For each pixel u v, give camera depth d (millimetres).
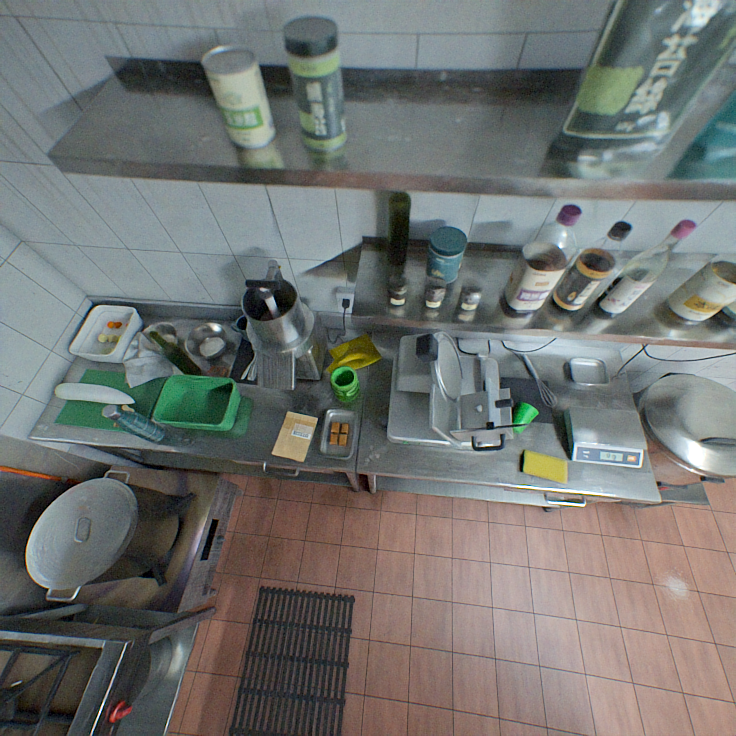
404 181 609
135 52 741
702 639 1656
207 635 1707
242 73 552
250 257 1238
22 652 1126
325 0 637
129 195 1058
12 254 1271
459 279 1040
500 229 1020
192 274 1356
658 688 1581
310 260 1220
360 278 1052
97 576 1197
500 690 1583
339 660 1639
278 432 1344
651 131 578
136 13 688
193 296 1486
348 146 638
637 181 569
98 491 1324
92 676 1069
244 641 1691
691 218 932
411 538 1877
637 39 487
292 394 1418
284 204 1024
